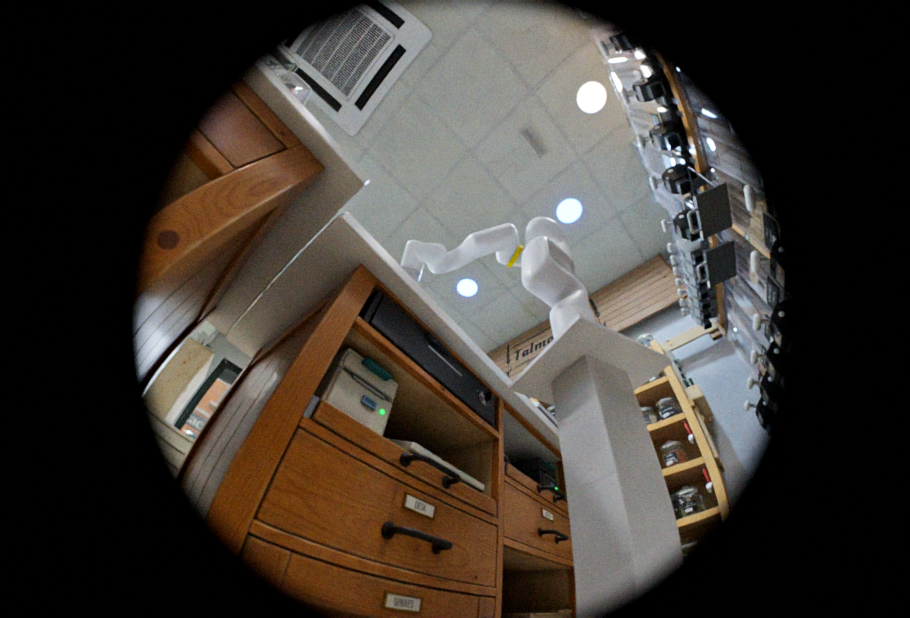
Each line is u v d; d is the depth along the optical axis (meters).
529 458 1.018
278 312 0.654
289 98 0.374
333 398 0.422
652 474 0.359
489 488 0.608
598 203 2.299
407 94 1.919
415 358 0.556
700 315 1.571
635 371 0.509
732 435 1.418
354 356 0.490
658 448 1.679
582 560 0.320
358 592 0.285
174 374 2.546
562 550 0.695
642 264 2.588
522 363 2.996
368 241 0.522
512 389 0.575
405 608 0.314
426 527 0.407
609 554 0.291
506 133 2.040
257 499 0.255
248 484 0.255
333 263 0.551
